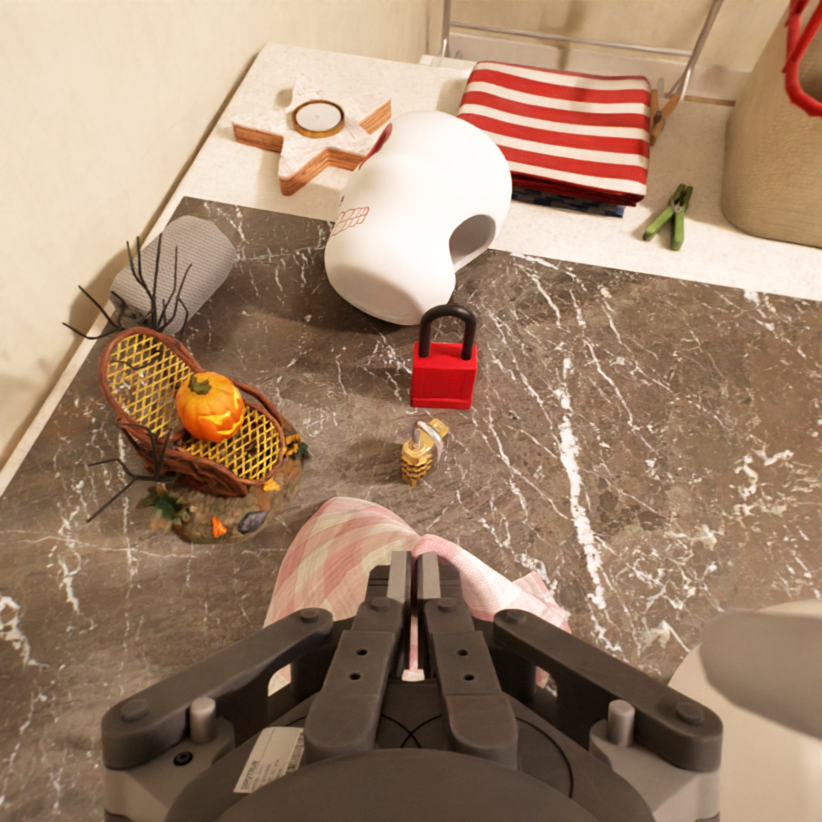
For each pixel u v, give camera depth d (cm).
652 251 50.7
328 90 61.2
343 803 7.4
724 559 37.3
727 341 45.9
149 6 48.6
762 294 48.4
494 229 43.8
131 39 47.1
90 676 33.3
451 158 40.3
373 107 56.6
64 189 42.9
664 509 38.9
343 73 62.7
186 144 57.1
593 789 11.0
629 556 37.3
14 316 40.6
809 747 18.6
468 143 40.8
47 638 34.2
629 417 42.4
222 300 46.9
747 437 41.7
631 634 35.0
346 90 61.2
